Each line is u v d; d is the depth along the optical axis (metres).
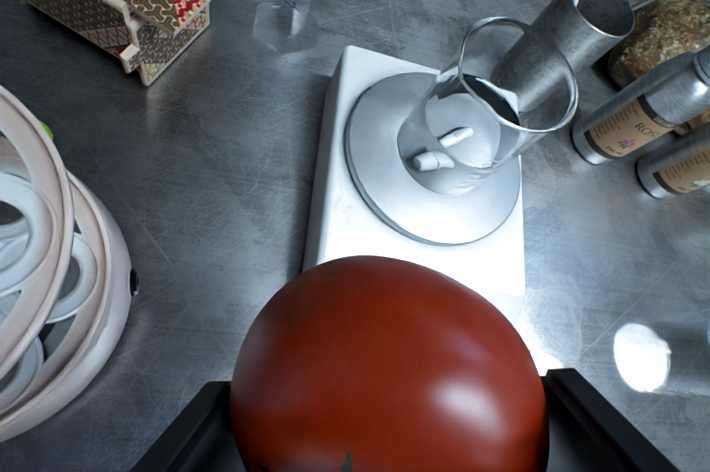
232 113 0.369
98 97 0.340
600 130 0.437
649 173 0.473
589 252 0.436
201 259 0.328
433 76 0.342
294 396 0.071
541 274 0.411
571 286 0.417
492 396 0.070
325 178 0.307
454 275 0.307
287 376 0.073
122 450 0.279
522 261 0.327
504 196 0.328
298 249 0.351
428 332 0.072
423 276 0.084
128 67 0.315
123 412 0.285
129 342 0.298
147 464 0.069
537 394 0.079
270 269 0.340
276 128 0.376
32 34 0.340
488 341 0.075
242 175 0.355
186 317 0.313
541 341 0.390
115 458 0.277
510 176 0.336
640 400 0.403
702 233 0.492
